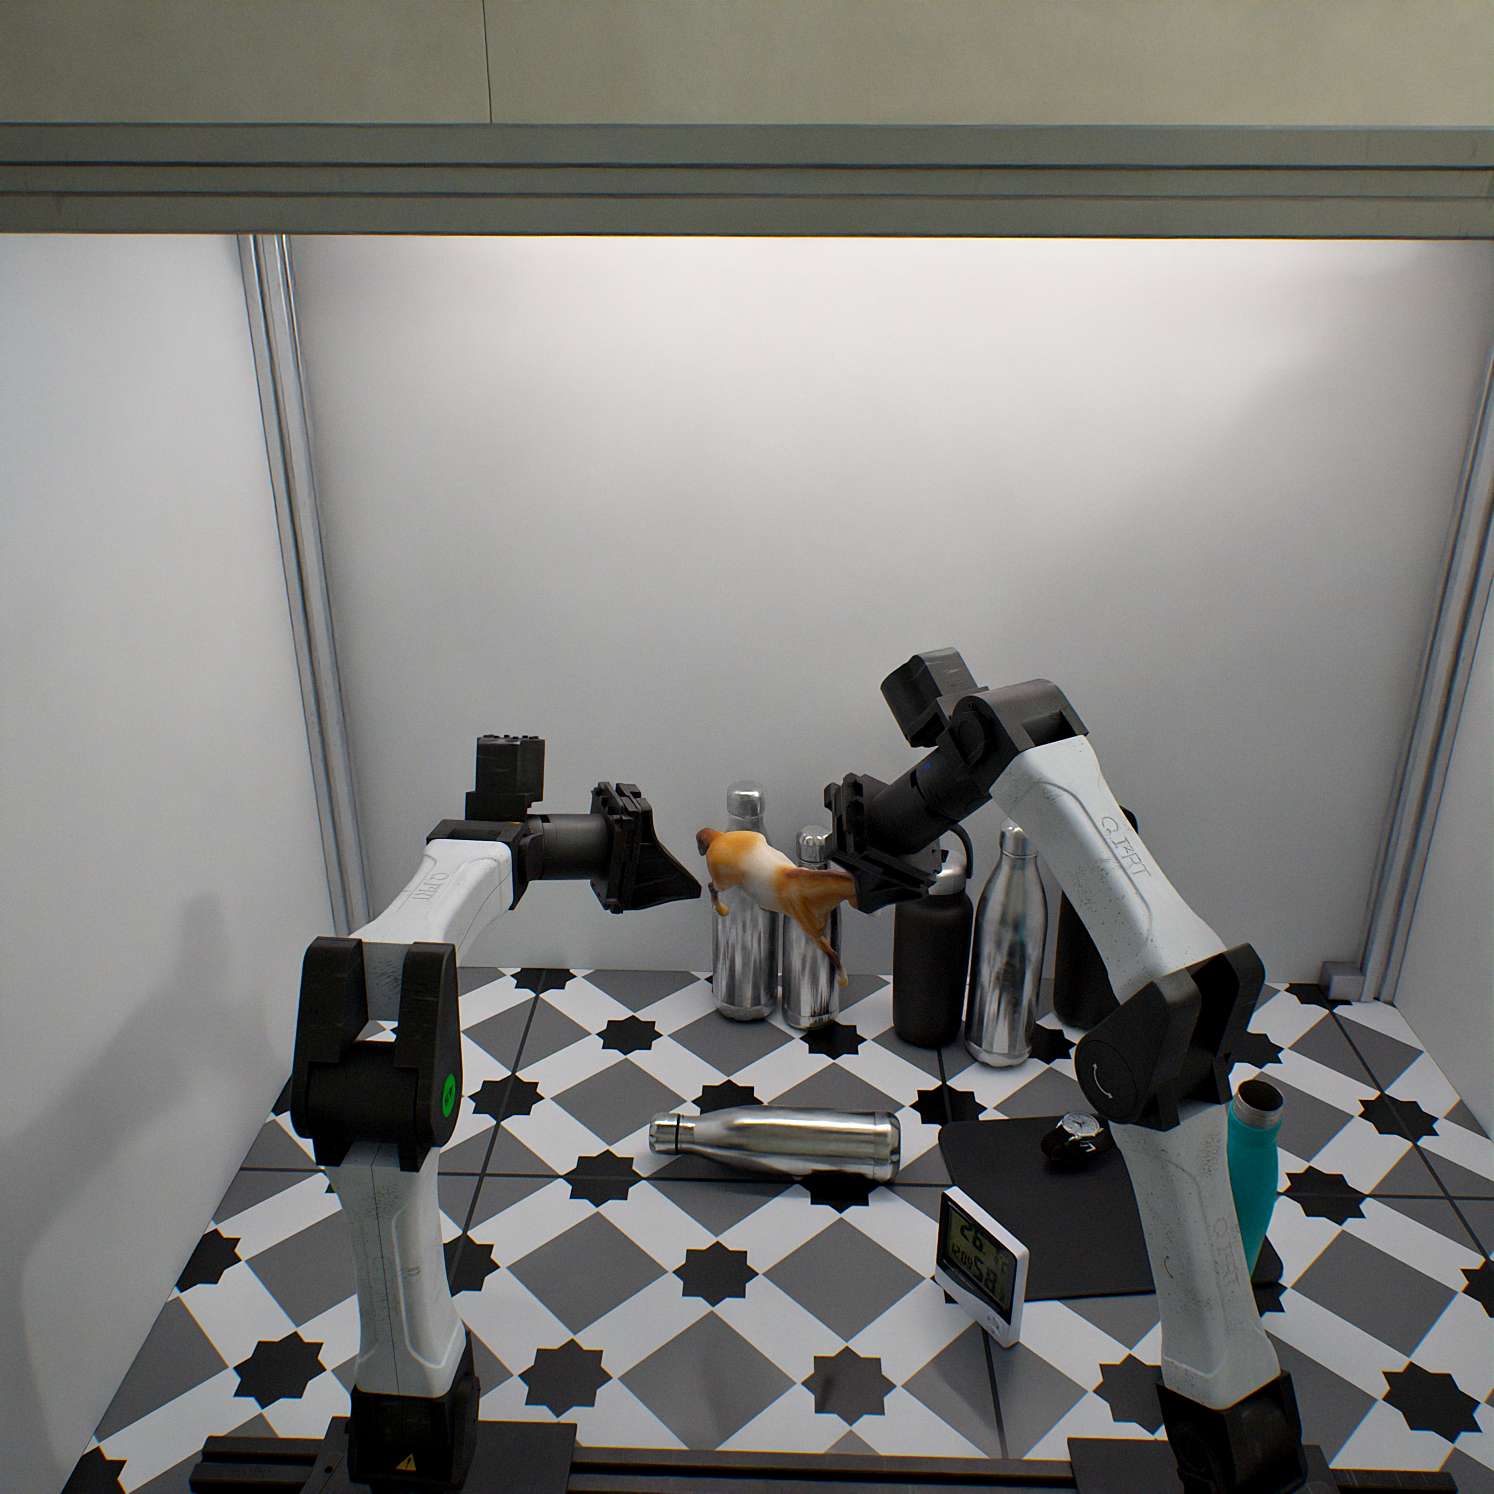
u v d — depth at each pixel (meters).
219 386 1.315
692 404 1.443
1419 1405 1.131
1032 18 1.525
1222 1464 0.895
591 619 1.544
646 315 1.407
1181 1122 0.888
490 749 1.089
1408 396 1.416
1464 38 1.516
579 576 1.524
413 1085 0.814
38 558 1.001
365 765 1.629
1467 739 1.500
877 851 1.053
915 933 1.518
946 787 1.015
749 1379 1.154
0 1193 0.965
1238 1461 0.886
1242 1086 1.129
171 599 1.219
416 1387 0.902
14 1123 0.981
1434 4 1.504
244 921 1.396
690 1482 1.019
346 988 0.826
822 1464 1.033
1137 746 1.587
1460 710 1.514
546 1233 1.310
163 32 1.567
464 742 1.612
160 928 1.207
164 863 1.213
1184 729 1.577
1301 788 1.603
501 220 0.522
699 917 1.701
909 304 1.394
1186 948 0.867
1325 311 1.384
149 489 1.174
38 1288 1.016
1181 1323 0.913
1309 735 1.575
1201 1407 0.901
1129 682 1.555
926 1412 1.124
